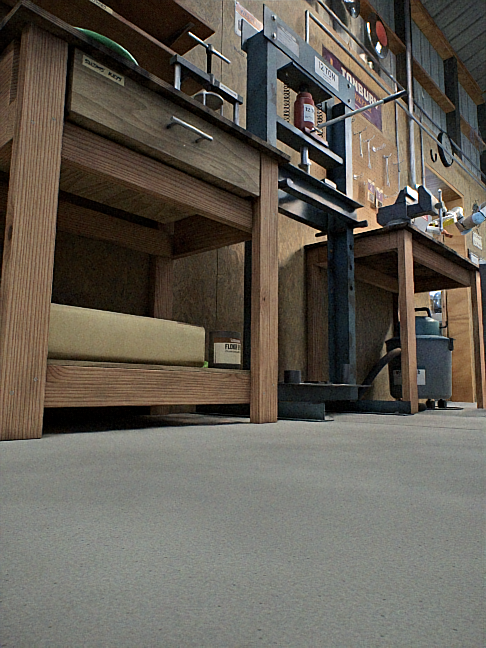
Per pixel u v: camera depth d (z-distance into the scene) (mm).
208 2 2287
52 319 1071
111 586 253
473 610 231
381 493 491
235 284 2261
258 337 1480
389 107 3725
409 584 261
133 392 1170
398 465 676
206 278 2125
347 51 3159
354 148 3200
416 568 285
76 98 1075
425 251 2616
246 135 1463
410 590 253
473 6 4922
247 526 367
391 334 3423
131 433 1091
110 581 260
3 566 279
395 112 3783
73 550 308
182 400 1281
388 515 405
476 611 230
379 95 3610
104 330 1162
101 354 1155
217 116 1374
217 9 2331
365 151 3314
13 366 930
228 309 2212
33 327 965
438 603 238
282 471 614
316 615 224
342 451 821
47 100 1028
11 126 1015
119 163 1196
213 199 1432
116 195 1549
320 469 633
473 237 5000
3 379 914
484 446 925
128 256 1832
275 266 1564
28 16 1002
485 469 651
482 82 5978
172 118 1226
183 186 1347
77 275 1669
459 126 5107
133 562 288
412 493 493
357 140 3241
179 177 1339
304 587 255
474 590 254
